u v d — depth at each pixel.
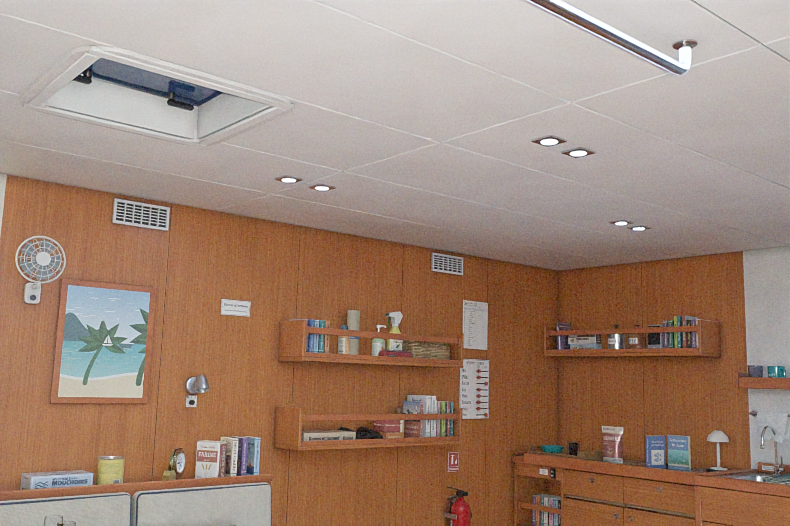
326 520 3.848
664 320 4.571
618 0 1.534
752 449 4.101
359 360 3.809
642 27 1.646
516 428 4.795
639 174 2.785
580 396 4.952
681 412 4.424
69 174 3.022
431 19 1.637
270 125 2.360
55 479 2.914
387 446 3.870
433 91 2.043
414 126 2.330
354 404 4.024
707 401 4.316
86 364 3.163
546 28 1.663
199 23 1.687
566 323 5.023
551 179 2.888
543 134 2.369
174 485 3.141
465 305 4.607
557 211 3.419
